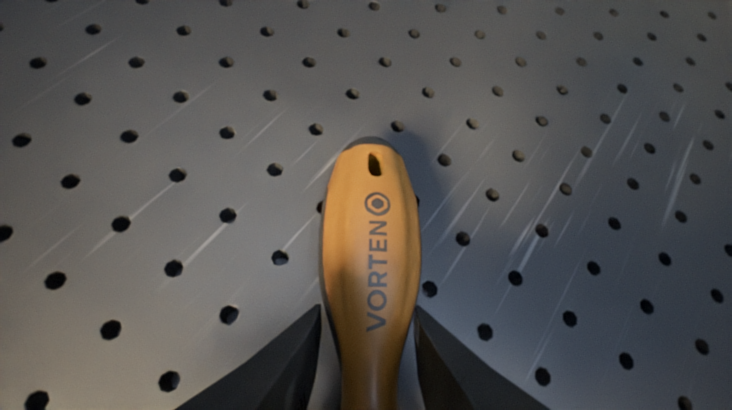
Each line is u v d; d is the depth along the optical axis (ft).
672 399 0.454
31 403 0.364
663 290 0.507
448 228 0.491
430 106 0.561
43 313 0.385
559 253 0.503
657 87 0.653
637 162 0.583
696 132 0.627
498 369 0.435
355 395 0.329
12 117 0.455
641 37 0.696
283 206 0.467
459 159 0.534
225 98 0.511
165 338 0.394
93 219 0.426
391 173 0.398
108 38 0.517
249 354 0.400
